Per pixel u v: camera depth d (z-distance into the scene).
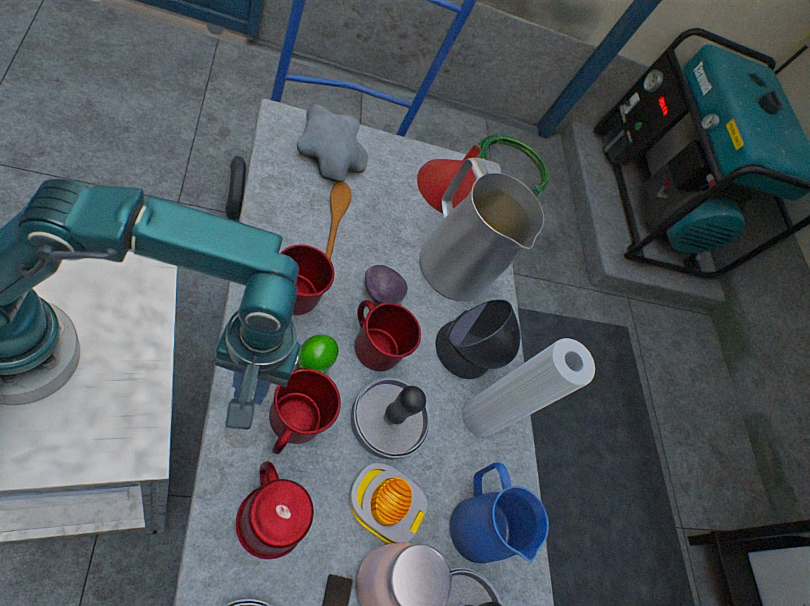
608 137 2.534
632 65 2.406
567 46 2.327
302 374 0.758
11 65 1.835
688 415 2.159
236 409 0.522
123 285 0.915
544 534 0.719
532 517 0.752
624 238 2.366
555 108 2.555
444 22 2.235
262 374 0.598
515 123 2.634
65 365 0.786
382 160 1.099
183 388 1.547
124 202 0.489
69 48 1.947
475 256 0.894
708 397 2.242
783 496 2.049
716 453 2.118
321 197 1.003
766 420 2.159
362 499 0.769
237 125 2.048
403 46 2.331
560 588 1.652
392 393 0.857
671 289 2.330
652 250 2.394
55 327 0.754
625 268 2.278
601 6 2.179
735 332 2.351
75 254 0.478
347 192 1.018
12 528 1.151
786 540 1.886
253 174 0.974
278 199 0.968
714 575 1.864
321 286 0.886
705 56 2.110
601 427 1.980
